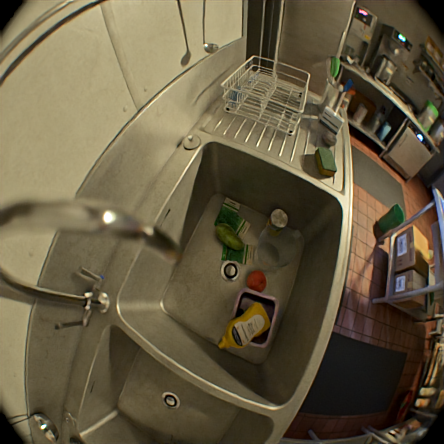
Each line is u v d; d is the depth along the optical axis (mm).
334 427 641
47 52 79
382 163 1680
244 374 424
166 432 412
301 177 497
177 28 311
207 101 611
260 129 588
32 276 187
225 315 631
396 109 1226
